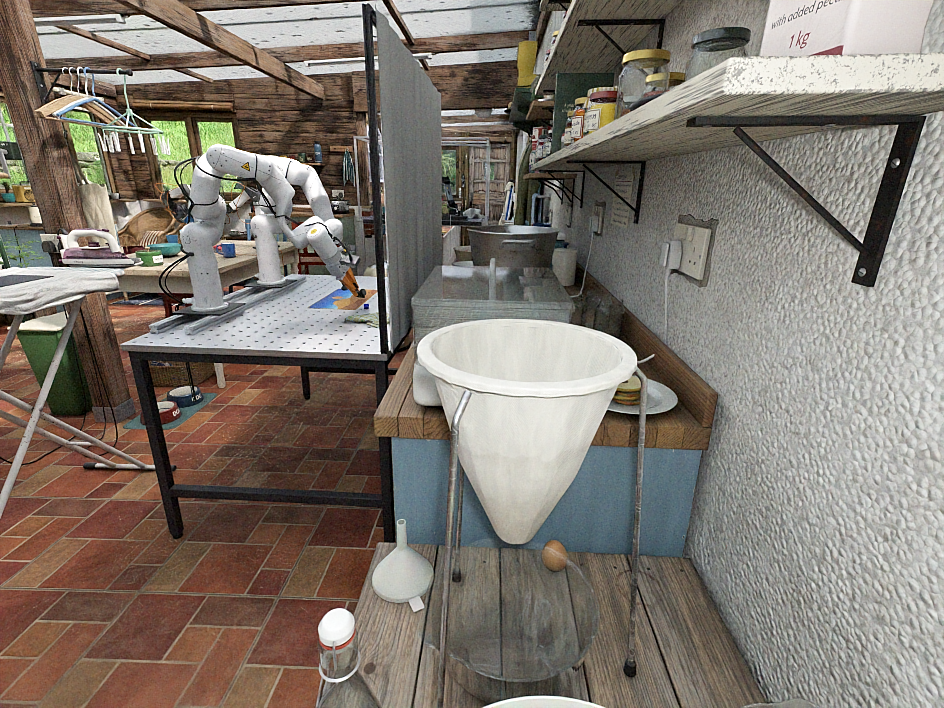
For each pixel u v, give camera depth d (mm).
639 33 1184
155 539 1789
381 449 1603
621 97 877
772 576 620
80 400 2682
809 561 551
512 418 425
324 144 5823
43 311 4298
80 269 1886
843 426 504
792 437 585
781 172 446
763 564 640
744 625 684
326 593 1559
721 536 753
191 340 1578
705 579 804
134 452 2347
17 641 1405
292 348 1517
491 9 3822
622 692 608
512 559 813
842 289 511
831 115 423
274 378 3237
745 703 599
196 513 1925
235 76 5545
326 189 5992
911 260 431
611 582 771
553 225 2990
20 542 1774
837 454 511
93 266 1983
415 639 670
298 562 1684
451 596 740
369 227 6116
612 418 786
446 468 826
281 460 2290
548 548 771
